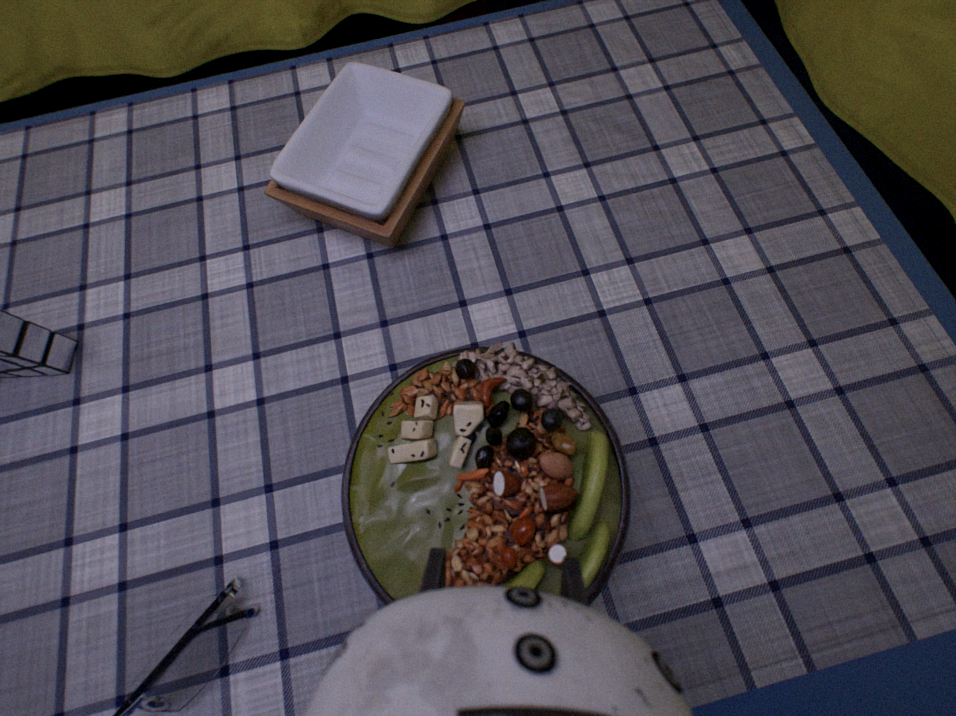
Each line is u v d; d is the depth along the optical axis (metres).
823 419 0.265
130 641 0.242
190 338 0.303
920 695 0.219
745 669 0.225
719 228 0.313
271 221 0.333
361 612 0.242
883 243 0.303
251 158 0.355
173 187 0.349
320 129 0.306
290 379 0.290
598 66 0.371
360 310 0.304
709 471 0.258
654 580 0.240
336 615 0.242
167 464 0.274
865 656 0.225
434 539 0.184
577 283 0.303
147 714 0.230
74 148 0.368
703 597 0.236
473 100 0.365
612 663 0.076
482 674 0.070
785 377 0.275
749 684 0.223
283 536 0.257
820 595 0.234
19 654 0.243
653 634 0.232
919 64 0.288
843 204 0.315
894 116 0.313
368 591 0.245
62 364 0.293
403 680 0.071
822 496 0.251
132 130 0.372
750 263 0.302
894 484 0.251
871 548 0.241
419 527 0.186
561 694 0.068
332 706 0.074
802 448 0.260
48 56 0.380
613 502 0.189
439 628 0.080
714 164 0.332
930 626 0.227
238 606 0.246
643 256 0.308
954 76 0.276
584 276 0.305
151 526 0.262
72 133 0.374
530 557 0.171
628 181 0.330
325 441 0.275
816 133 0.338
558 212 0.324
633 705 0.070
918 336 0.279
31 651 0.243
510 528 0.176
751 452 0.260
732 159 0.333
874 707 0.218
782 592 0.236
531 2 0.618
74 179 0.356
